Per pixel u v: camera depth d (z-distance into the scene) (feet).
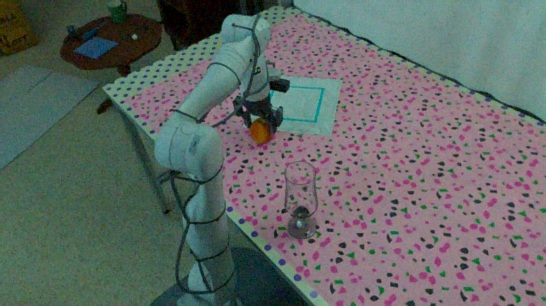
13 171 7.244
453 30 4.041
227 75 2.663
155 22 7.628
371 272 2.925
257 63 3.119
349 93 4.306
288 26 5.321
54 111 8.282
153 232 6.138
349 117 4.053
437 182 3.423
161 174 5.942
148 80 4.749
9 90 8.885
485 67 3.983
